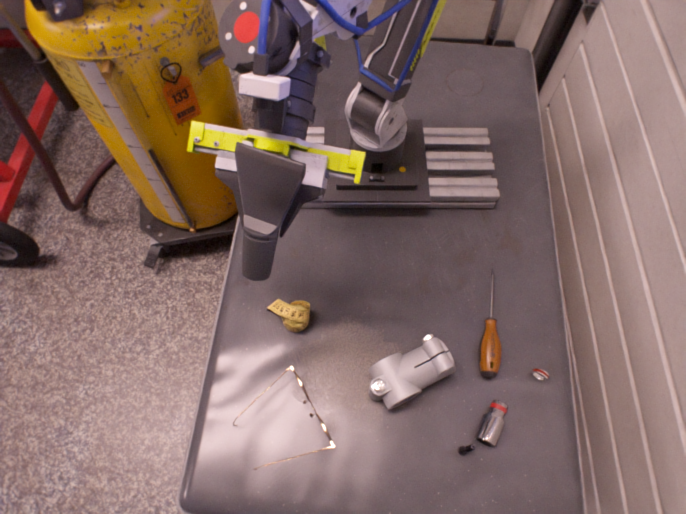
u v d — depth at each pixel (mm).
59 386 1228
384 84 661
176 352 1271
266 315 766
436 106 966
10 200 1326
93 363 1256
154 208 1238
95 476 1133
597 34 997
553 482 658
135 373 1245
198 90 925
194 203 1187
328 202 811
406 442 681
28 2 784
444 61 1025
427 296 781
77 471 1138
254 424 692
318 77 1003
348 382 718
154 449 1162
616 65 920
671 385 732
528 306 775
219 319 770
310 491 653
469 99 976
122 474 1136
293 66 439
